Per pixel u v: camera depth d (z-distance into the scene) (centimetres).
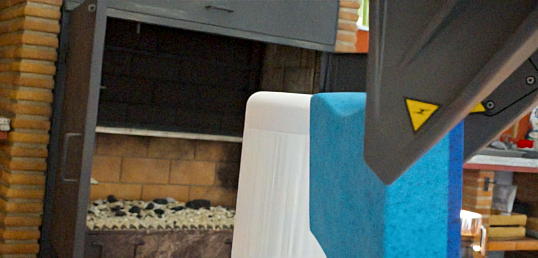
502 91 26.2
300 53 299.2
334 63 274.7
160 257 252.8
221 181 318.7
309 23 270.6
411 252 22.5
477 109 26.5
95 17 174.6
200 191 313.5
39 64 220.9
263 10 259.6
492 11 20.1
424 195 22.5
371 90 21.8
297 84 299.4
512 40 18.6
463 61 20.4
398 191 22.3
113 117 290.2
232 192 322.5
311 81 290.8
